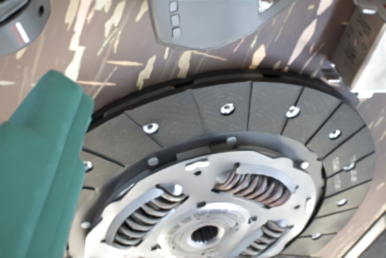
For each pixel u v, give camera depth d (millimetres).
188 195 364
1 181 77
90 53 284
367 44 301
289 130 350
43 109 96
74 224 365
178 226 379
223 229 399
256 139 354
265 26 304
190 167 337
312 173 401
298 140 361
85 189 336
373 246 575
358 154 393
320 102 339
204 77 308
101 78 298
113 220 356
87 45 280
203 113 317
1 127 84
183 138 327
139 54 293
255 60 320
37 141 87
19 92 289
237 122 331
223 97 312
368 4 294
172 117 312
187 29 241
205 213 377
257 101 322
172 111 309
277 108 332
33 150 85
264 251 455
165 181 343
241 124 333
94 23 271
